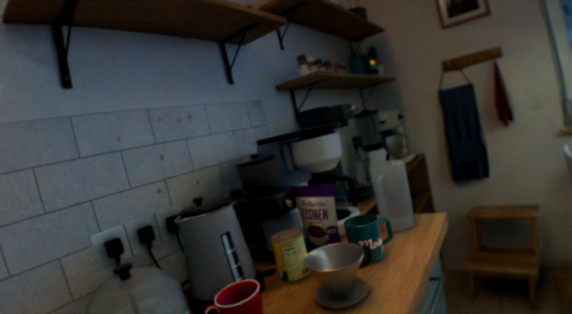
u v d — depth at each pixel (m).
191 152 0.903
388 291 0.559
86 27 0.701
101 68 0.723
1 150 0.530
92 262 0.642
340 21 1.614
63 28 0.656
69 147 0.639
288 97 1.366
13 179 0.542
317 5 1.327
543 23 1.549
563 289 1.521
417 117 2.089
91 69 0.703
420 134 2.099
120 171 0.727
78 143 0.656
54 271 0.577
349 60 1.815
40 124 0.596
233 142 1.046
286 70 1.384
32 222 0.560
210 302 0.616
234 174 1.029
